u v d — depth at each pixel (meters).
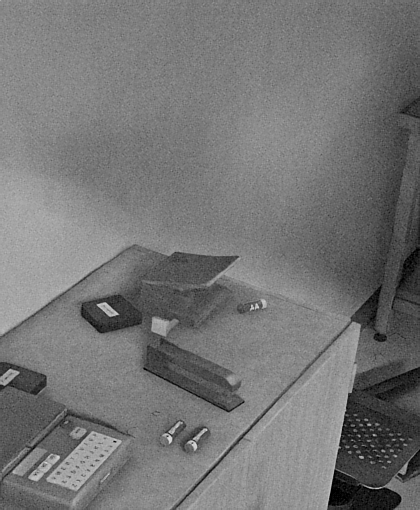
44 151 1.859
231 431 1.801
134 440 1.753
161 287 2.008
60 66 1.820
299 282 3.096
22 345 1.904
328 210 3.107
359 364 3.567
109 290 2.069
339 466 2.805
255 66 2.428
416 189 3.421
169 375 1.881
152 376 1.885
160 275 2.010
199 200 2.407
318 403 2.030
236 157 2.494
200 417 1.818
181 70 2.160
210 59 2.244
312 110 2.779
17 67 1.725
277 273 2.933
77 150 1.942
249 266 2.758
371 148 3.246
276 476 1.959
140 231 2.228
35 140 1.827
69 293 2.044
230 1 2.237
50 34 1.769
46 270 1.981
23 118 1.780
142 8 1.972
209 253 2.536
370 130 3.189
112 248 2.155
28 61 1.744
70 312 1.998
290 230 2.913
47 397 1.806
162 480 1.690
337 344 2.037
